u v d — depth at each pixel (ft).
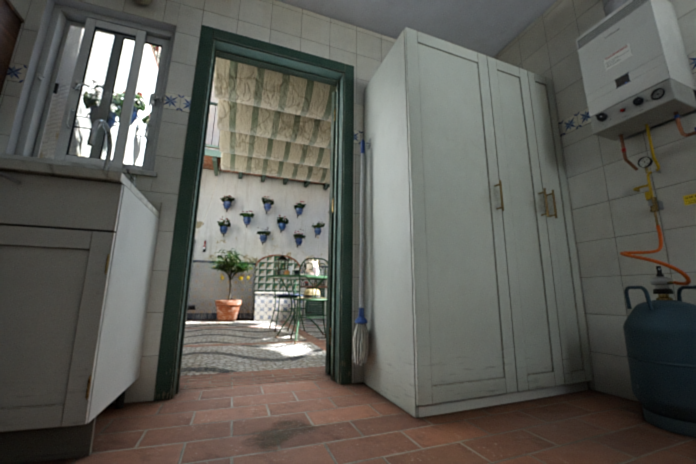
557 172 6.108
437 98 5.325
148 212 4.468
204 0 6.133
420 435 3.638
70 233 3.148
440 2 6.727
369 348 5.695
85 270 3.157
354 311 6.043
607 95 4.878
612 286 5.231
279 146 13.839
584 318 5.579
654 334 3.832
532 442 3.453
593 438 3.531
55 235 3.099
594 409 4.443
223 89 9.508
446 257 4.771
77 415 2.899
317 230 21.339
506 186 5.484
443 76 5.478
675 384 3.616
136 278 4.160
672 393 3.625
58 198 3.164
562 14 6.460
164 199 5.219
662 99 4.196
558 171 6.103
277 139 12.668
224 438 3.497
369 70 7.265
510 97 6.024
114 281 3.391
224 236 19.900
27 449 2.872
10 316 2.877
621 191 5.213
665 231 4.610
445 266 4.733
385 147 5.734
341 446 3.358
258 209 20.989
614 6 5.016
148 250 4.629
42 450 2.910
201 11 6.068
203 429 3.716
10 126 4.631
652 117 4.522
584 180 5.814
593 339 5.441
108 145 4.712
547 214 5.540
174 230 5.171
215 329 13.768
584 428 3.805
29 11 4.998
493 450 3.279
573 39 6.200
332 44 7.030
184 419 3.996
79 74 5.290
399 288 4.843
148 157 5.534
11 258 2.959
